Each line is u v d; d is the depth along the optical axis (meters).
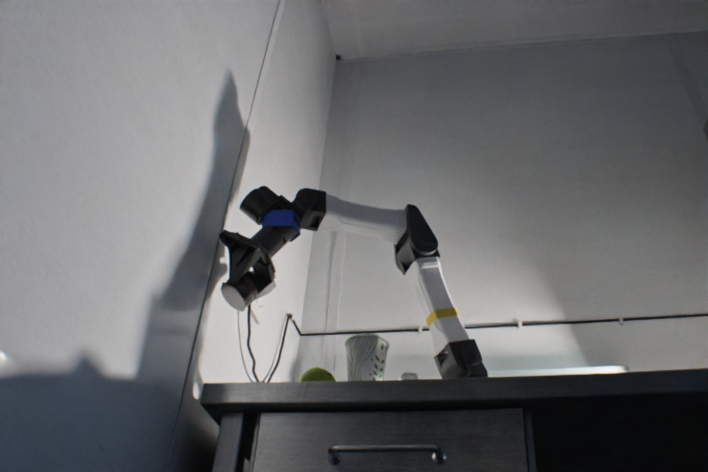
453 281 1.881
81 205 0.809
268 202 1.298
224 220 1.303
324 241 2.047
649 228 1.892
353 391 1.032
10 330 0.663
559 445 1.127
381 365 1.128
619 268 1.822
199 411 1.130
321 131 2.287
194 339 1.130
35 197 0.717
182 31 1.143
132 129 0.950
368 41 2.568
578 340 1.702
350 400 1.023
